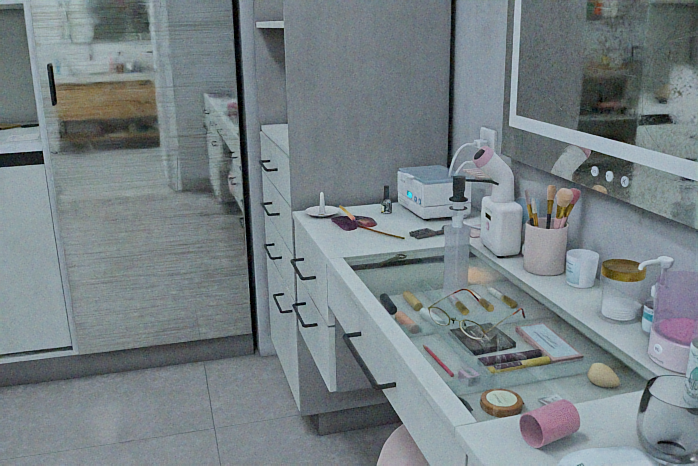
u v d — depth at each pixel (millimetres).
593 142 1265
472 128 1842
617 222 1275
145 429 2189
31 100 2735
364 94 1854
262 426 2201
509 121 1568
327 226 1732
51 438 2141
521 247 1478
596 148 1257
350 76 1829
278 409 2298
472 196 1884
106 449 2084
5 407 2318
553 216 1491
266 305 2607
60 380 2499
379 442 2106
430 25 1848
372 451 2062
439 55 1879
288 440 2124
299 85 1800
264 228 2494
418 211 1765
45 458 2039
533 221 1397
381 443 2101
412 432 1051
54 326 2440
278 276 2268
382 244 1585
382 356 1171
